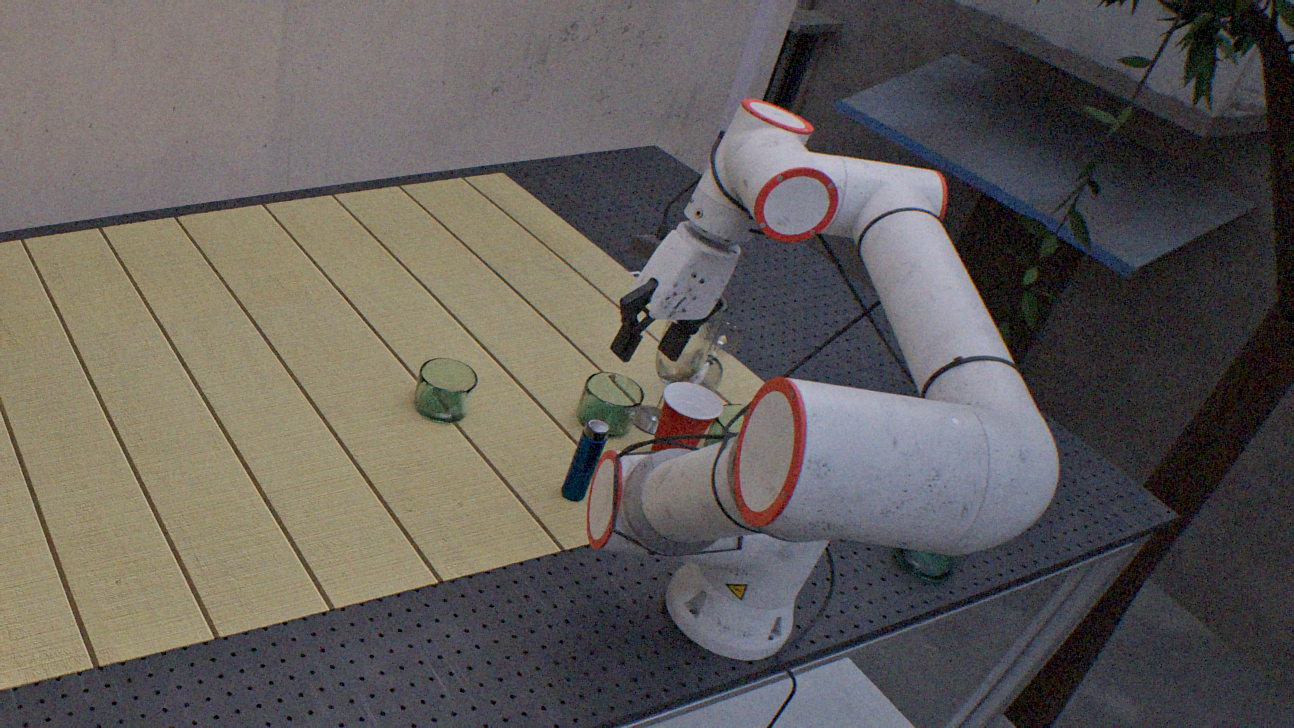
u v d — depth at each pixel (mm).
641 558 1335
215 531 1374
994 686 1681
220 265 1879
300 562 1332
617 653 1219
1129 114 3332
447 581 1309
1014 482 699
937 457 708
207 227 1984
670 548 1100
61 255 1907
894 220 936
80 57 1920
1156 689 5862
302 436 1519
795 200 987
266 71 2043
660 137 2534
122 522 1388
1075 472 1456
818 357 1677
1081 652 4847
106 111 2003
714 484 911
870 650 2347
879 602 1270
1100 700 5823
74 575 1317
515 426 1535
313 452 1492
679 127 2530
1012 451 703
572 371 1638
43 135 1998
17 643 1236
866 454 717
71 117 1991
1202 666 5978
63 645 1233
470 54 2237
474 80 2281
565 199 2090
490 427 1533
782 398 765
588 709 1160
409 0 2116
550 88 2350
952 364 807
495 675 1198
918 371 846
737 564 1145
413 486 1437
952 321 831
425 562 1330
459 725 1147
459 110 2321
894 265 911
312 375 1630
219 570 1322
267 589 1298
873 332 1736
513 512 1397
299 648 1232
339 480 1447
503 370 1640
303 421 1545
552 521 1384
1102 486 1431
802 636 1205
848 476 720
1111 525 1368
